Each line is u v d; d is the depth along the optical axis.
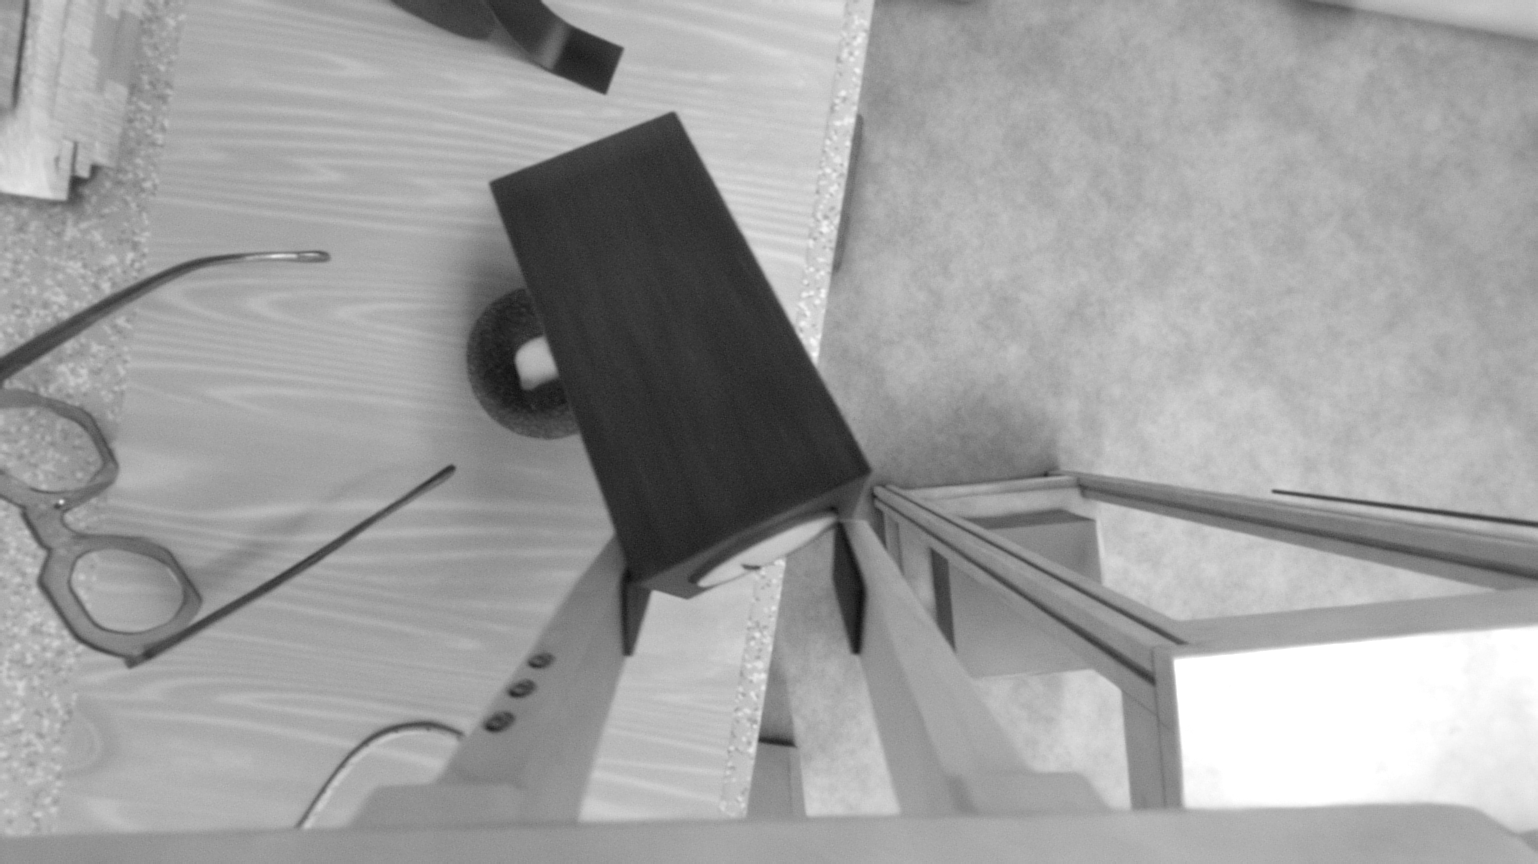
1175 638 0.332
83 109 0.259
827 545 1.193
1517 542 0.446
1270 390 1.211
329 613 0.275
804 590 1.192
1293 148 1.212
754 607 0.281
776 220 0.279
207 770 0.273
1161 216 1.206
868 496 1.195
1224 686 0.302
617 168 0.151
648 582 0.117
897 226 1.196
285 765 0.274
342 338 0.275
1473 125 1.219
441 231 0.275
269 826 0.274
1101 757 1.204
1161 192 1.206
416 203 0.275
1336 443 1.214
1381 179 1.215
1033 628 0.949
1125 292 1.205
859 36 0.282
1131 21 1.205
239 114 0.274
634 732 0.277
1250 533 0.686
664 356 0.131
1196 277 1.208
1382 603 0.355
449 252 0.276
